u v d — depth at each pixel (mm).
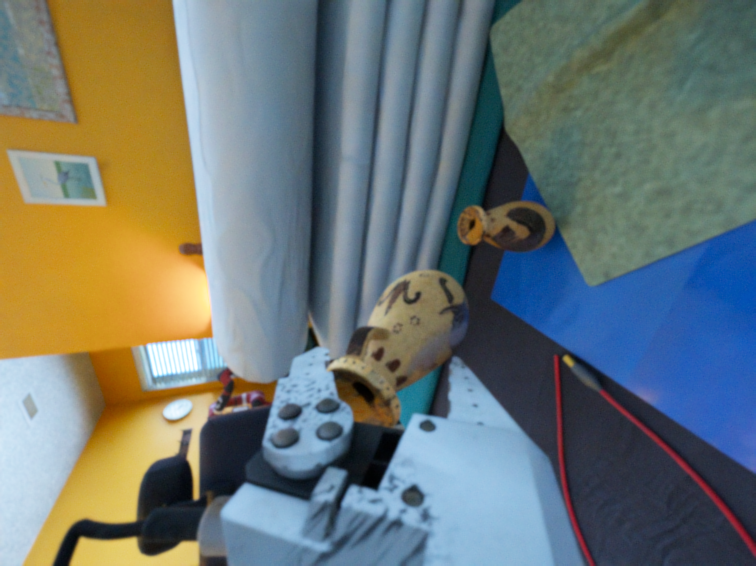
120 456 2713
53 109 1117
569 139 272
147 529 68
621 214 237
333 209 386
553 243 296
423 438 70
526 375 334
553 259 296
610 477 257
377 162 352
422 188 380
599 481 266
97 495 2411
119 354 3017
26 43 1028
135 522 70
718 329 193
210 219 351
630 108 228
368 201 385
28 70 1055
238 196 312
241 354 400
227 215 327
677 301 210
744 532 185
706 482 202
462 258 410
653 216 218
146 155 1281
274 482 64
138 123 1229
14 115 1081
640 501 238
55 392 2405
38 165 1165
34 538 2114
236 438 1003
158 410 3201
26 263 1286
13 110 1075
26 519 2052
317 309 512
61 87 1096
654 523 230
